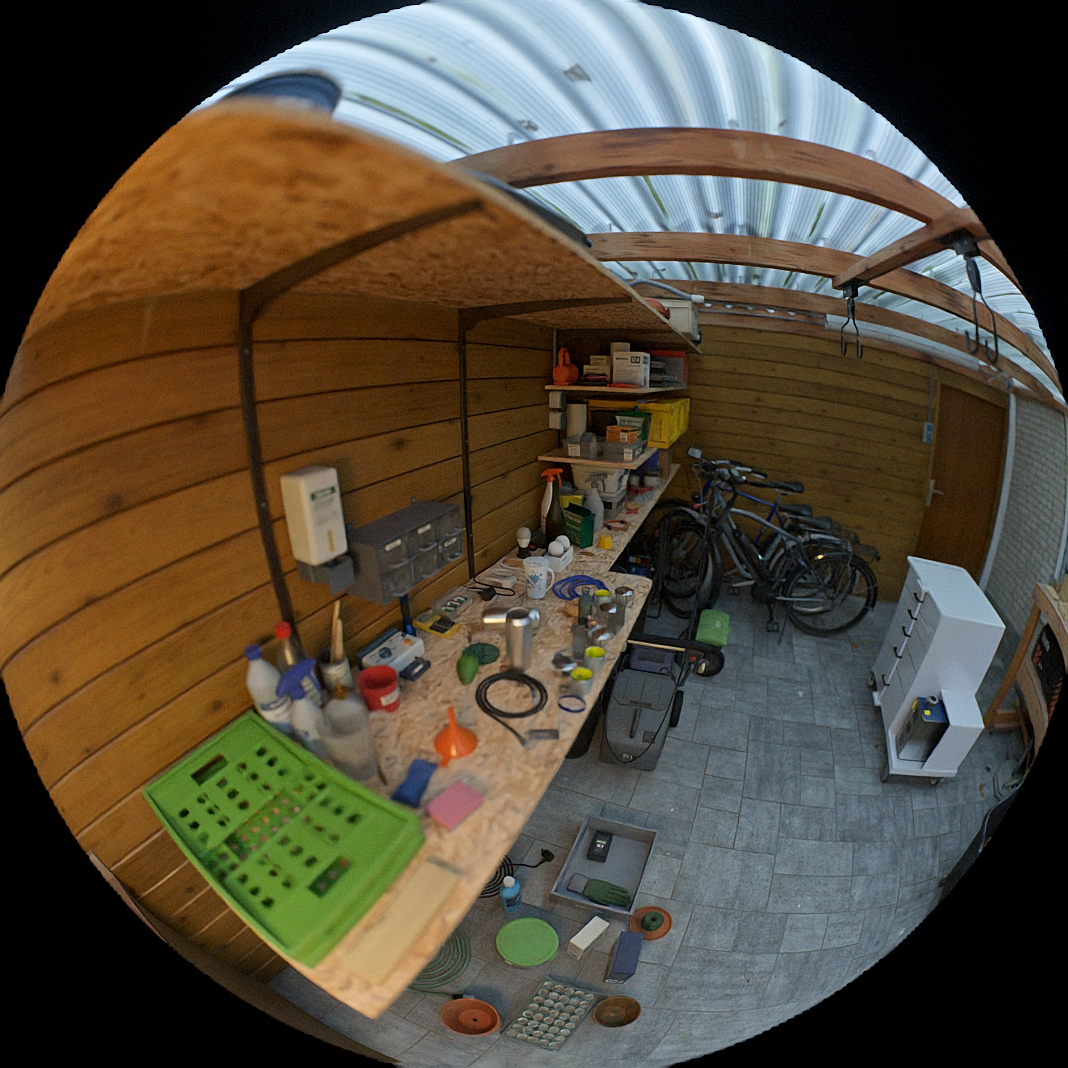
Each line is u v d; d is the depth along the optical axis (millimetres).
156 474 570
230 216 306
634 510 2343
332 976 336
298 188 298
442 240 569
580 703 995
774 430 3173
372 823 586
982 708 1594
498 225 515
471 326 1293
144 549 565
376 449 1096
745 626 2954
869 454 2846
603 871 1326
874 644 2553
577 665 1136
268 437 790
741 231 1267
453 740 839
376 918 469
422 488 1303
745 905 1080
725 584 3588
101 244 180
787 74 254
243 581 784
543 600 1469
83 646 436
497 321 1506
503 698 1014
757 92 371
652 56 342
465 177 362
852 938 702
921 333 1652
